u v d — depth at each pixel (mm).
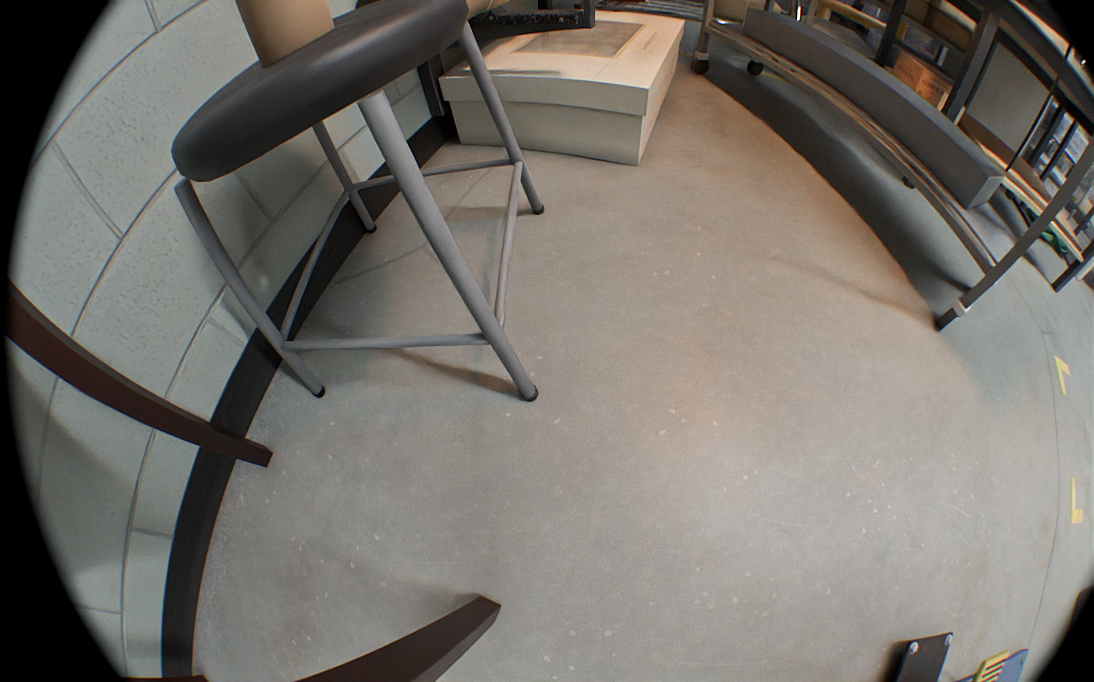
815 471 440
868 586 338
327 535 407
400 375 537
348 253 670
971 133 602
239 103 137
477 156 818
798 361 528
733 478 448
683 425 489
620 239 659
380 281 633
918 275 616
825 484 429
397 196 760
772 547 394
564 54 702
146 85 139
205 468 378
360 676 120
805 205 715
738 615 352
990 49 486
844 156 843
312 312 606
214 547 361
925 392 480
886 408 475
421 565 397
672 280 611
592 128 716
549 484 456
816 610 337
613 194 723
